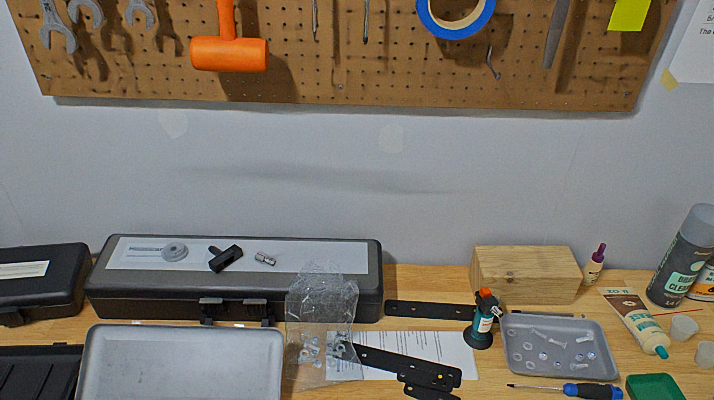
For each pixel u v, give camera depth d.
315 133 1.011
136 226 1.161
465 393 0.964
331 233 1.173
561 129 1.005
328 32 0.861
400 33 0.862
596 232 1.169
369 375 0.984
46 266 1.070
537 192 1.100
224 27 0.793
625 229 1.164
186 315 1.051
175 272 1.031
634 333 1.045
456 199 1.112
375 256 1.079
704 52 0.909
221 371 0.930
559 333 1.069
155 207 1.127
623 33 0.869
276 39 0.869
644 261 1.225
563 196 1.105
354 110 0.979
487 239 1.184
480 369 1.002
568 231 1.166
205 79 0.914
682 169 1.063
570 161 1.051
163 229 1.166
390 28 0.857
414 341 1.044
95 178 1.079
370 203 1.119
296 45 0.875
